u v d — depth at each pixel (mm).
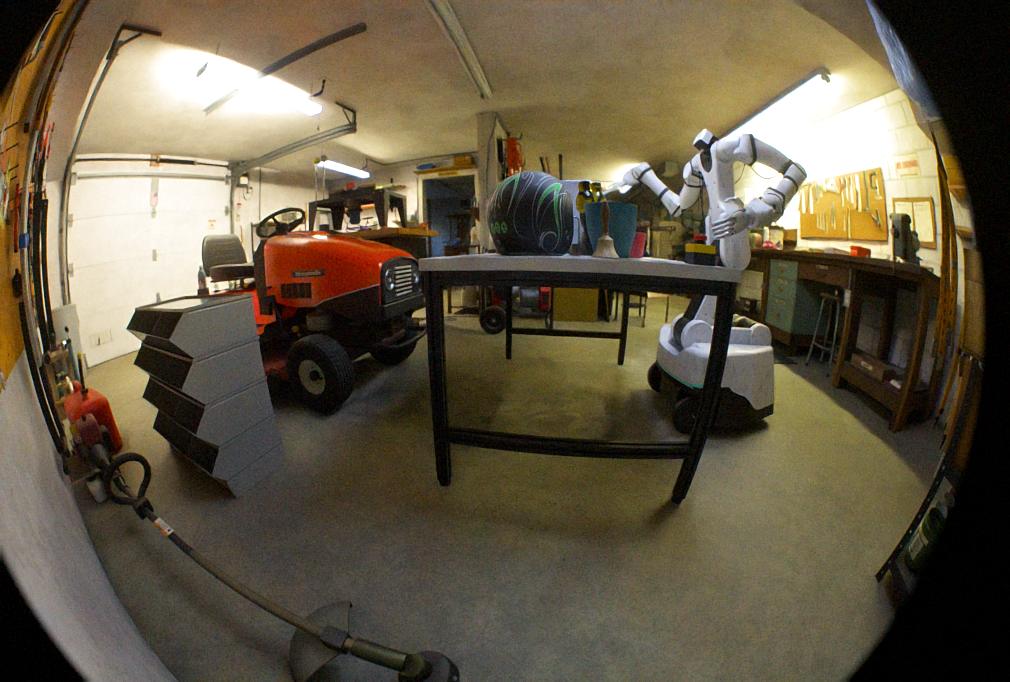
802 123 1521
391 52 1817
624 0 1062
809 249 1922
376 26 1457
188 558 502
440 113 3117
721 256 1088
